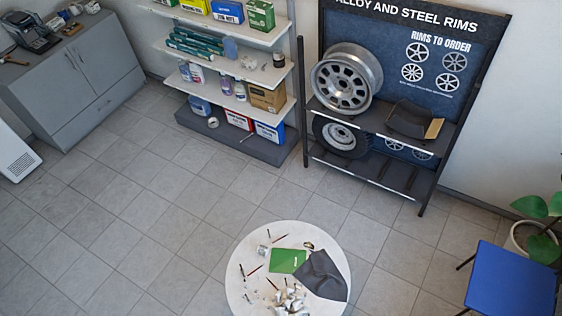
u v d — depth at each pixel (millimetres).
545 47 1750
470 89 2124
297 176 3127
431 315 2357
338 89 2417
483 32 1813
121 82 3761
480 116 2218
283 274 2087
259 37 2328
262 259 2155
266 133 3158
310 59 2639
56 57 3092
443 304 2390
